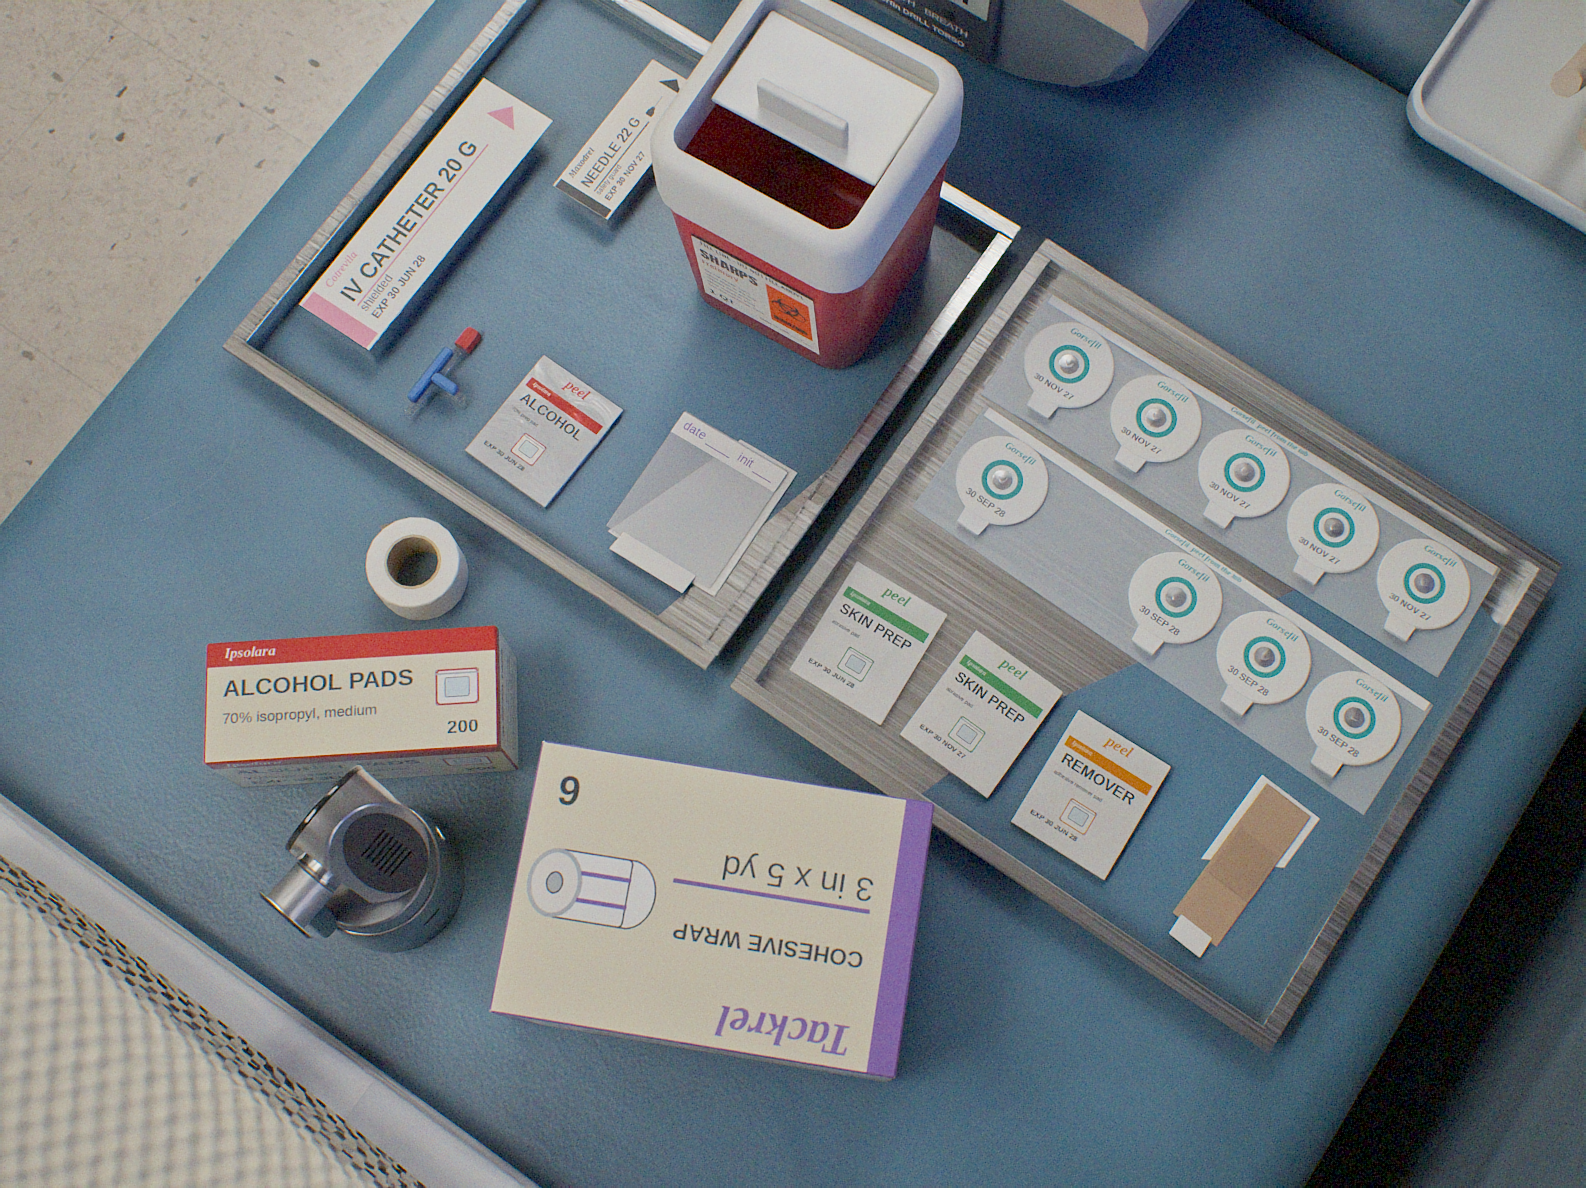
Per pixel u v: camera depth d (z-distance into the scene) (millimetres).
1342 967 917
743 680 928
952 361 994
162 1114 807
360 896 857
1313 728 942
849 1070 823
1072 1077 901
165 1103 808
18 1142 795
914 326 999
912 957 836
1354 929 921
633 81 1040
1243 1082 902
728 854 846
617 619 957
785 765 938
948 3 972
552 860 845
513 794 934
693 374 992
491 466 976
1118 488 974
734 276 935
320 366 997
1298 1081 903
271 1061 871
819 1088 898
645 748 940
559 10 1053
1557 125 1024
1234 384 979
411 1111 867
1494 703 951
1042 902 922
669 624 938
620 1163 889
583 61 1044
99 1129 801
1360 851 930
